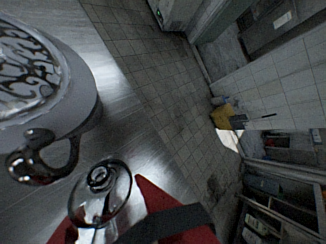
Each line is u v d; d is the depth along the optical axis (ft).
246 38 9.207
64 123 0.173
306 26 7.804
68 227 0.174
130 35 3.431
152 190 0.204
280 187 5.079
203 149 4.537
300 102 3.375
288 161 7.948
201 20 4.333
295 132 8.492
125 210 0.377
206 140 4.752
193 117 4.511
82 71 0.196
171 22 3.926
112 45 3.043
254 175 6.408
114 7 3.274
